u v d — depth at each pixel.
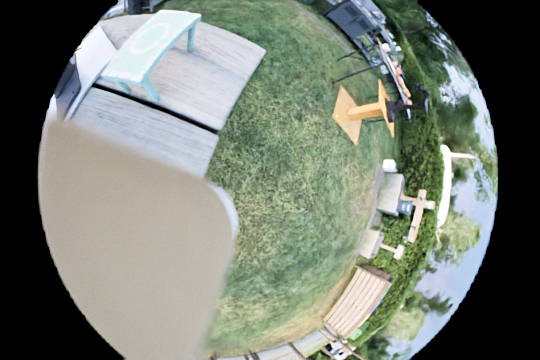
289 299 1.298
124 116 0.099
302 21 1.017
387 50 0.666
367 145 1.677
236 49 0.150
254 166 0.968
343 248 1.658
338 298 2.045
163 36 0.060
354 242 1.777
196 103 0.142
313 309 1.649
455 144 7.608
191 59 0.126
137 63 0.057
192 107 0.140
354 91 1.482
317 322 1.943
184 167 0.145
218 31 0.358
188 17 0.064
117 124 0.096
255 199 0.996
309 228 1.270
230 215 0.050
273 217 1.078
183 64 0.123
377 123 1.849
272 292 1.169
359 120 1.525
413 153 2.065
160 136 0.127
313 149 1.188
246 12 0.728
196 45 0.124
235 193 0.928
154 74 0.108
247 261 1.015
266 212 1.046
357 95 1.508
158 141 0.127
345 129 1.378
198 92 0.140
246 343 1.141
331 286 1.737
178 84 0.127
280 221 1.111
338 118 1.311
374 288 1.449
